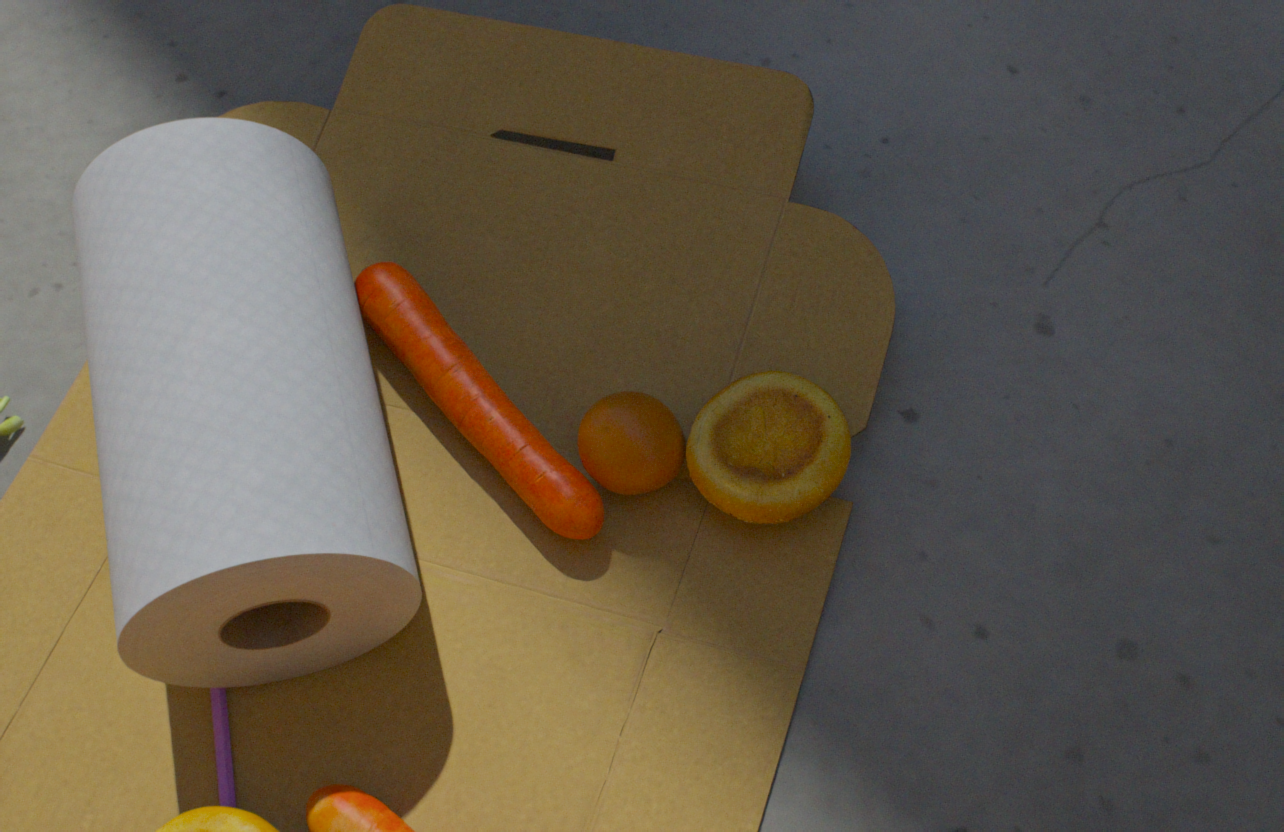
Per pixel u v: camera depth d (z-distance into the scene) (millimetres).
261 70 877
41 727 652
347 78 805
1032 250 759
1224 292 735
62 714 655
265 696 652
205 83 875
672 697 637
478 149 778
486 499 698
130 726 649
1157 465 684
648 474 657
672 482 694
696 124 761
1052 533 669
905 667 639
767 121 755
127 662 593
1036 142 799
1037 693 628
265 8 907
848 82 834
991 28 849
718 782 614
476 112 785
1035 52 836
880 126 814
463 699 644
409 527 693
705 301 726
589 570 674
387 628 638
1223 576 651
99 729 649
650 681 642
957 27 852
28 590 691
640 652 650
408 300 716
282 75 873
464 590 673
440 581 677
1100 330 728
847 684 637
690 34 866
